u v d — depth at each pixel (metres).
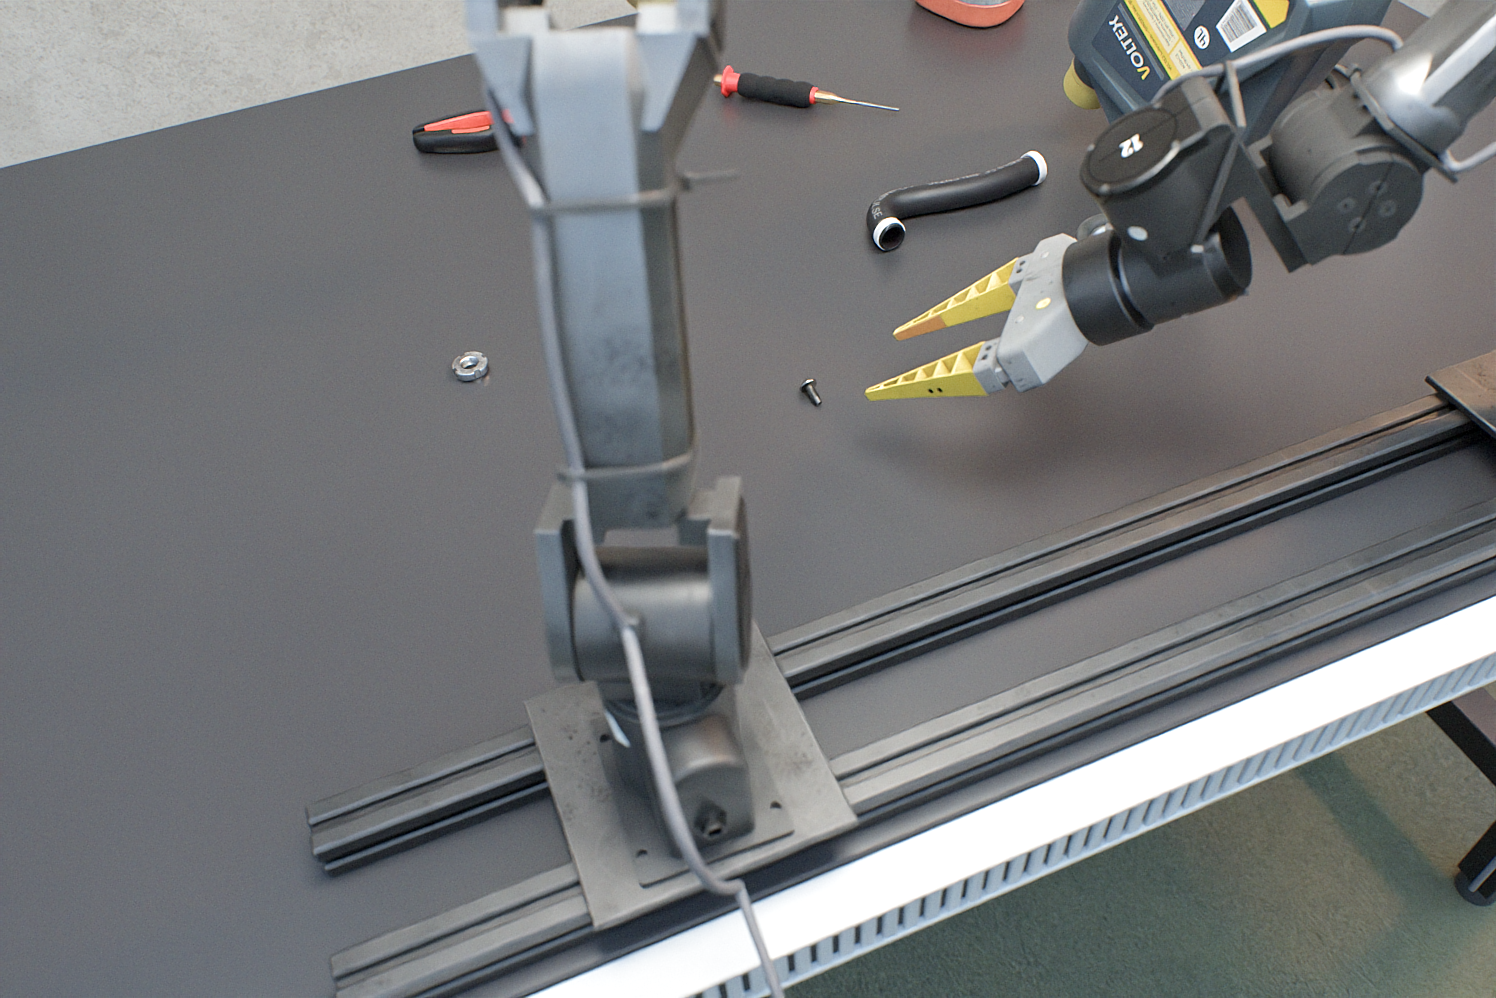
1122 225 0.618
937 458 0.797
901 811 0.621
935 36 1.194
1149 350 0.856
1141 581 0.716
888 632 0.666
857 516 0.766
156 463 0.844
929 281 0.927
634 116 0.384
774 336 0.894
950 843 0.614
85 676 0.720
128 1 1.141
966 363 0.726
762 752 0.607
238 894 0.617
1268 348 0.849
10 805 0.662
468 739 0.672
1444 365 0.825
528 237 1.003
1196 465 0.777
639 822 0.585
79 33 1.144
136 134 1.227
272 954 0.594
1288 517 0.742
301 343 0.926
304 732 0.682
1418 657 0.671
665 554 0.510
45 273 1.015
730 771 0.529
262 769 0.667
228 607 0.749
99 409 0.888
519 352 0.901
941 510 0.765
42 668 0.726
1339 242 0.607
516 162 0.402
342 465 0.830
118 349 0.936
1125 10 0.877
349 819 0.614
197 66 1.204
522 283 0.960
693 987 0.572
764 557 0.748
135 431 0.869
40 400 0.900
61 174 1.125
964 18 1.192
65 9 1.126
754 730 0.621
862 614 0.675
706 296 0.933
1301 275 0.901
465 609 0.736
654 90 0.384
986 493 0.772
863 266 0.945
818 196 1.016
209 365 0.915
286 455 0.841
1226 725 0.650
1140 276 0.649
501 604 0.737
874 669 0.681
